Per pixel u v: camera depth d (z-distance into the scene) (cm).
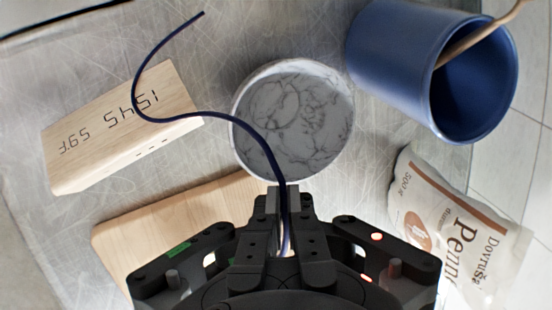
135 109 35.7
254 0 39.5
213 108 43.3
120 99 37.3
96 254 46.3
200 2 37.8
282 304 10.0
